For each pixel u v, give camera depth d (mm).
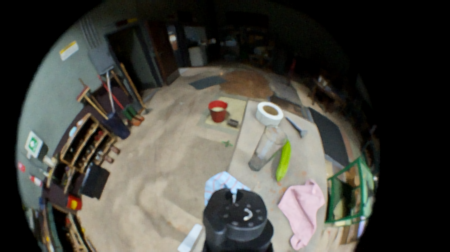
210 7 1912
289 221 204
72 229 709
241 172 313
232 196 172
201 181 1182
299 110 1526
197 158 1335
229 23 2915
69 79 559
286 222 208
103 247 809
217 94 2016
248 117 422
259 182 287
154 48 1625
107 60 993
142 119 1914
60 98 559
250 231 60
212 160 1289
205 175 1210
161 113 1958
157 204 1114
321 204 186
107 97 1473
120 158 1561
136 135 1766
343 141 916
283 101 1704
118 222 1026
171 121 1773
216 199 113
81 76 756
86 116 1088
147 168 1375
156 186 1227
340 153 857
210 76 2618
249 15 1891
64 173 948
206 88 2219
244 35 3070
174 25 1831
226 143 1378
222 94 1995
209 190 313
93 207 1159
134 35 1196
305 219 180
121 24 627
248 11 1645
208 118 1695
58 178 806
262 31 2463
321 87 1039
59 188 812
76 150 1095
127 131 1738
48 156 575
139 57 1845
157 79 2474
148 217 1044
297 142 324
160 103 2182
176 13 1324
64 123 809
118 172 1424
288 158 268
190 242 856
